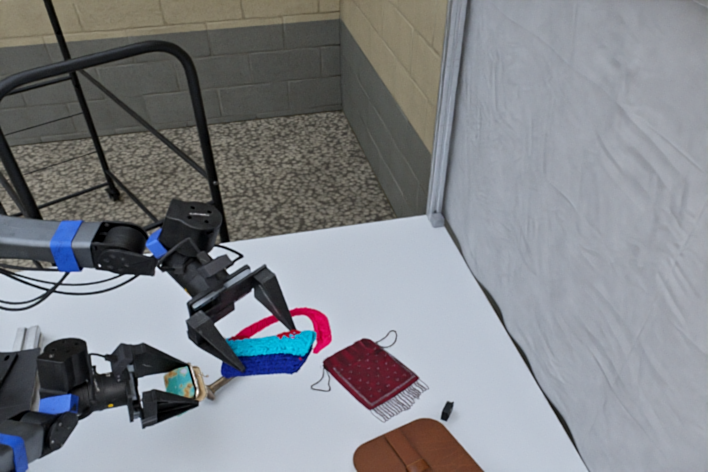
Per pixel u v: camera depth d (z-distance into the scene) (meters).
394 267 1.460
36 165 3.326
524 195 1.138
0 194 3.116
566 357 1.075
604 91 0.845
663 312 0.792
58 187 3.161
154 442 1.101
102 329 1.313
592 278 0.950
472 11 1.226
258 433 1.114
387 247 1.517
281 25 3.349
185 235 0.823
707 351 0.735
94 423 1.132
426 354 1.254
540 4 0.970
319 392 1.183
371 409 1.148
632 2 0.759
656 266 0.793
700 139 0.684
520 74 1.067
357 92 3.295
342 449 1.088
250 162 3.335
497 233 1.287
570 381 1.082
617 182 0.845
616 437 0.952
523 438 1.102
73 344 0.945
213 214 0.844
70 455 1.082
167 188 3.148
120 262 0.850
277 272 1.449
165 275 1.443
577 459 1.070
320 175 3.232
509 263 1.259
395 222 1.595
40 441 0.853
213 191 1.842
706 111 0.670
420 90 2.277
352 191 3.116
